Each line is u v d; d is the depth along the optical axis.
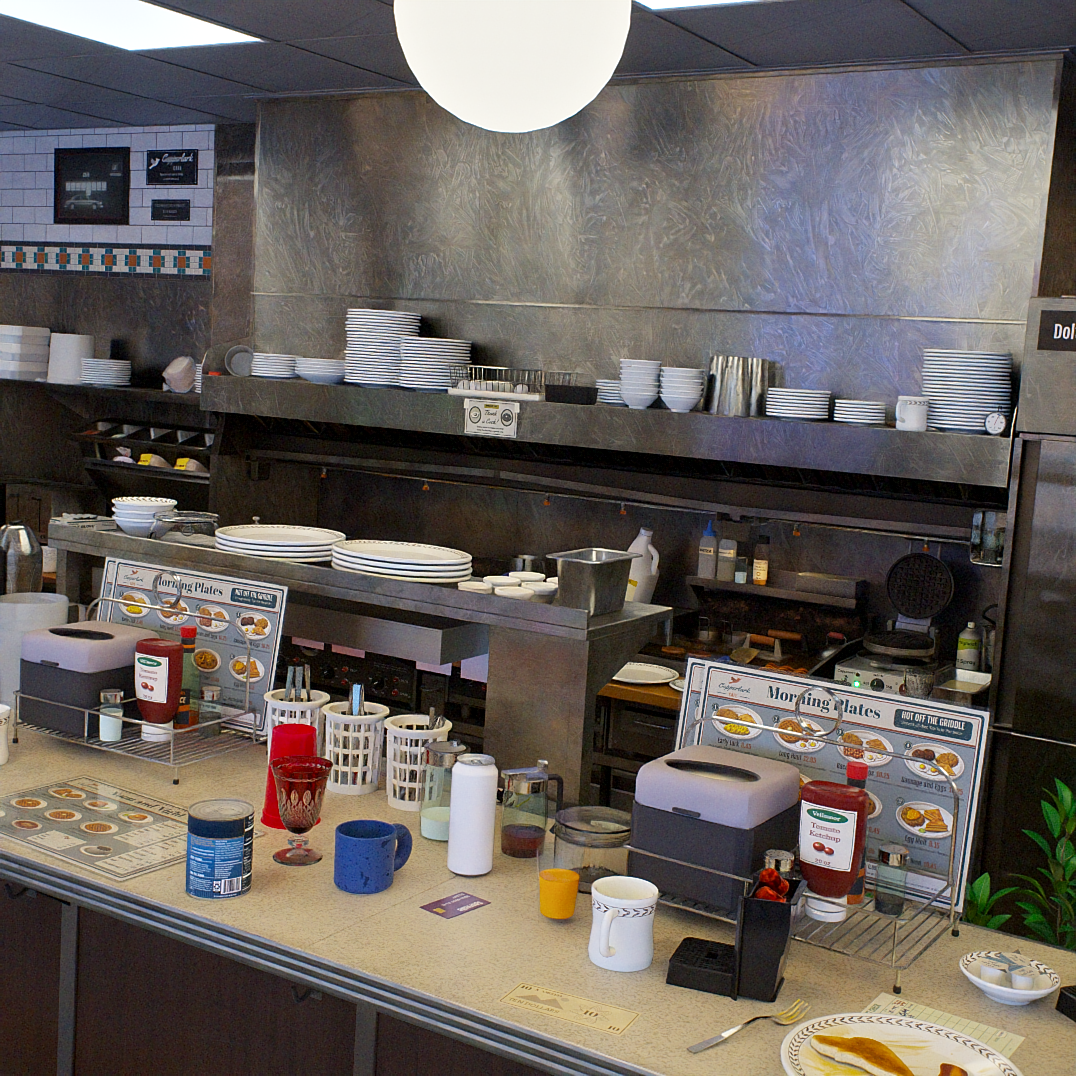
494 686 2.485
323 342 5.364
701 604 5.014
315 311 5.375
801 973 1.818
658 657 4.549
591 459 4.793
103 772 2.469
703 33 3.951
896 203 4.205
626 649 2.509
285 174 5.400
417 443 5.176
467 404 4.742
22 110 6.173
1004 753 3.850
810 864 1.897
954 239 4.127
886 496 4.301
